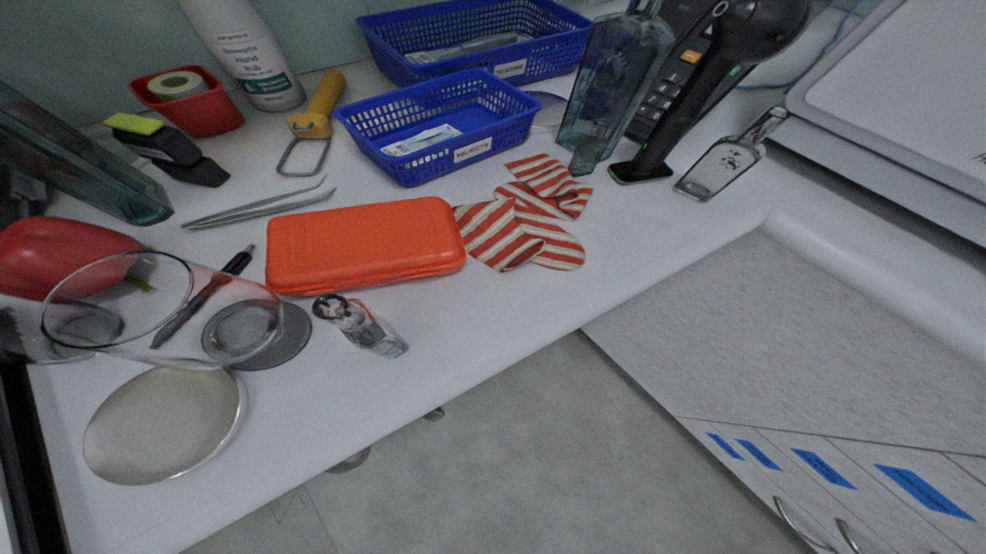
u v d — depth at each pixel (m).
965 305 0.298
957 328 0.292
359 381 0.251
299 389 0.247
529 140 0.406
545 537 0.866
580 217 0.343
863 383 0.411
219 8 0.314
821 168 0.391
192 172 0.325
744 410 0.640
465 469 0.942
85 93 0.376
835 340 0.404
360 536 0.858
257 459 0.223
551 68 0.461
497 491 0.916
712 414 0.743
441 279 0.300
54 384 0.245
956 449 0.373
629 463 0.959
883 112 0.291
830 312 0.387
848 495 0.561
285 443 0.229
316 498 0.898
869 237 0.337
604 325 0.891
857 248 0.330
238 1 0.320
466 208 0.324
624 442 0.987
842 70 0.295
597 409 1.034
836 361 0.420
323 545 0.847
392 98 0.361
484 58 0.396
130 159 0.358
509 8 0.498
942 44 0.247
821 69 0.308
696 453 0.976
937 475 0.411
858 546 0.629
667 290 0.593
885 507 0.512
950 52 0.246
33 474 0.216
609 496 0.916
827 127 0.331
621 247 0.324
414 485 0.919
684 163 0.390
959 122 0.263
